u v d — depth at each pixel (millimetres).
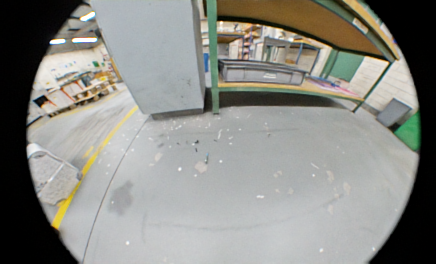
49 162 151
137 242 175
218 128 560
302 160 397
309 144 466
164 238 199
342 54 1171
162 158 410
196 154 431
